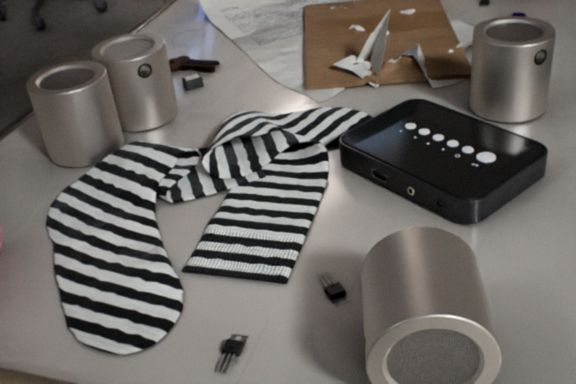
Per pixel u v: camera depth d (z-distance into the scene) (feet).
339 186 1.614
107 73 1.832
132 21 10.466
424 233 1.124
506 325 1.213
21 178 1.771
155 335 1.259
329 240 1.452
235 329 1.263
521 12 2.362
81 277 1.409
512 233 1.418
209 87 2.117
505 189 1.462
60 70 1.805
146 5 11.021
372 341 1.014
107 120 1.771
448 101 1.908
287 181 1.634
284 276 1.361
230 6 2.650
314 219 1.517
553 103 1.847
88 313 1.321
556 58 2.070
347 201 1.562
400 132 1.658
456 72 2.017
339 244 1.438
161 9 2.948
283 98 2.012
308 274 1.370
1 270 1.467
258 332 1.252
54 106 1.688
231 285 1.363
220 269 1.394
